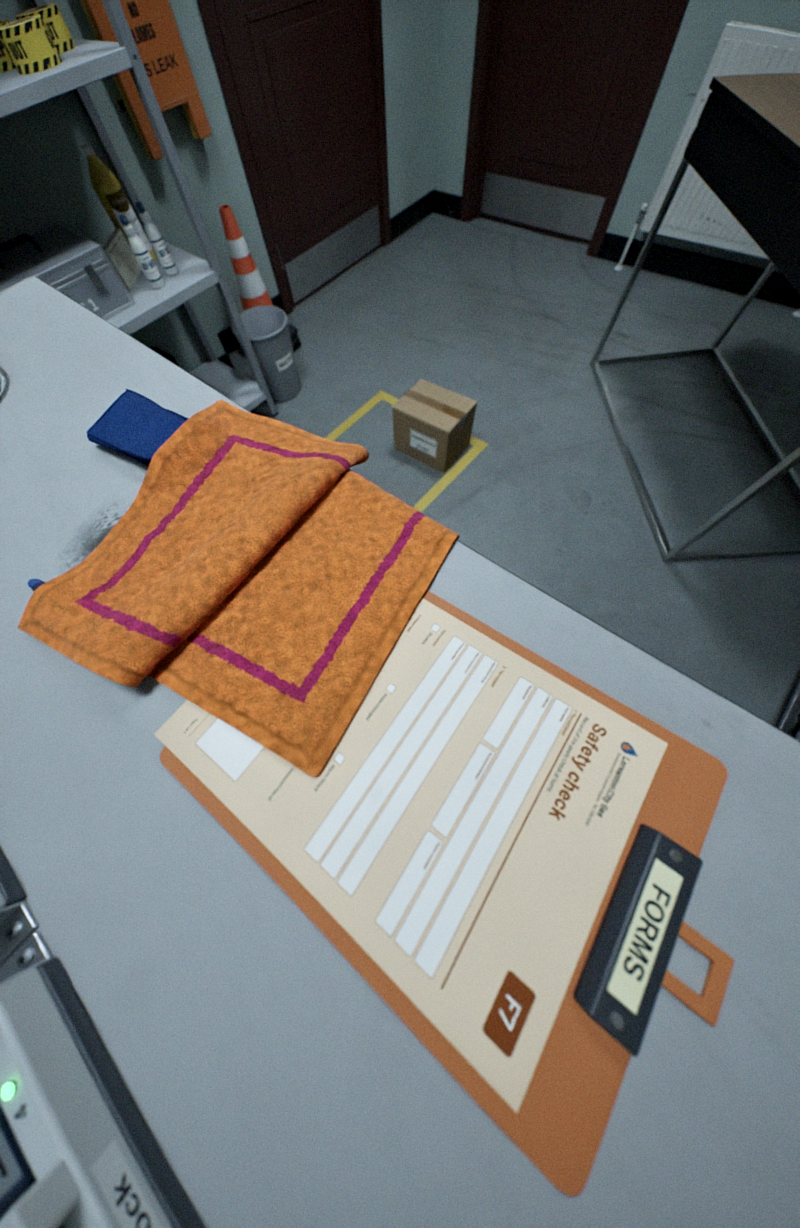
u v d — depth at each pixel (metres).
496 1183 0.158
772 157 0.897
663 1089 0.166
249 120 1.541
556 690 0.236
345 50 1.645
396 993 0.182
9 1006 0.170
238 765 0.230
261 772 0.228
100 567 0.303
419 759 0.224
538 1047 0.171
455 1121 0.166
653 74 1.570
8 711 0.261
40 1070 0.161
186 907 0.205
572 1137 0.160
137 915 0.205
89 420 0.390
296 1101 0.172
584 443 1.537
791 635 1.143
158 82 1.263
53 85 0.829
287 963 0.192
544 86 1.850
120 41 0.867
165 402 0.395
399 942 0.189
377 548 0.291
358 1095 0.171
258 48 1.439
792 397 1.551
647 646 1.158
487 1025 0.175
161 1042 0.184
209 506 0.324
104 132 1.155
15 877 0.217
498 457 1.542
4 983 0.177
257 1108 0.172
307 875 0.203
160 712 0.253
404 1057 0.175
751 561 1.256
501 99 1.979
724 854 0.199
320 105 1.688
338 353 1.923
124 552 0.308
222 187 1.595
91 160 1.094
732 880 0.194
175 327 1.609
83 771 0.240
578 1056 0.170
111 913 0.207
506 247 2.223
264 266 1.885
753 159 0.944
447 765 0.221
